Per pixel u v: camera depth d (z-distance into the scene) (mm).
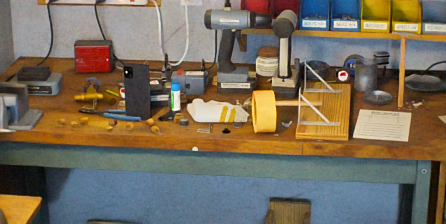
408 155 2616
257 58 3147
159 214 3492
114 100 2894
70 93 2992
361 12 3019
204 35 3238
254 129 2712
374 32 3011
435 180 2781
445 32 2988
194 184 3434
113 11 3244
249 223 3464
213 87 3038
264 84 3062
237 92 2982
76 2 3200
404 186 3258
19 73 2960
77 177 3478
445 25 2980
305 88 2961
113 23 3259
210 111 2766
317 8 3141
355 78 3013
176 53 3271
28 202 2079
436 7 3099
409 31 2997
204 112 2761
